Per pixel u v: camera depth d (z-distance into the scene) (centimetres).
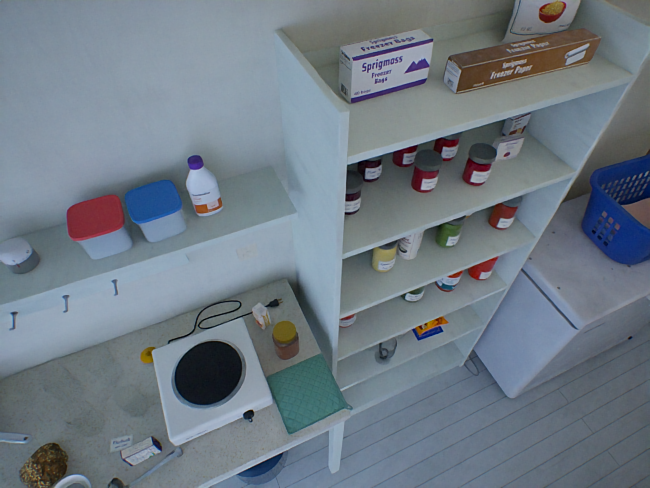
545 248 176.9
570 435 211.2
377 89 91.7
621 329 203.5
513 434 211.1
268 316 141.9
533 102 92.8
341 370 180.8
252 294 154.8
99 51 80.2
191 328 145.7
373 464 201.7
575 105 117.7
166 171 104.6
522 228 150.2
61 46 76.6
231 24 86.7
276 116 107.1
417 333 192.1
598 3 103.3
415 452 205.3
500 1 110.3
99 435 123.5
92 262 96.0
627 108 176.5
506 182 120.8
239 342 134.6
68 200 99.0
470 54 93.3
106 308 130.7
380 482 196.9
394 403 220.0
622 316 178.1
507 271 168.3
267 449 121.8
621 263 172.5
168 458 117.8
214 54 89.3
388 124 86.9
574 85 97.5
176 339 143.1
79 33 76.4
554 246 177.7
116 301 130.5
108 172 98.5
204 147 104.5
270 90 100.9
